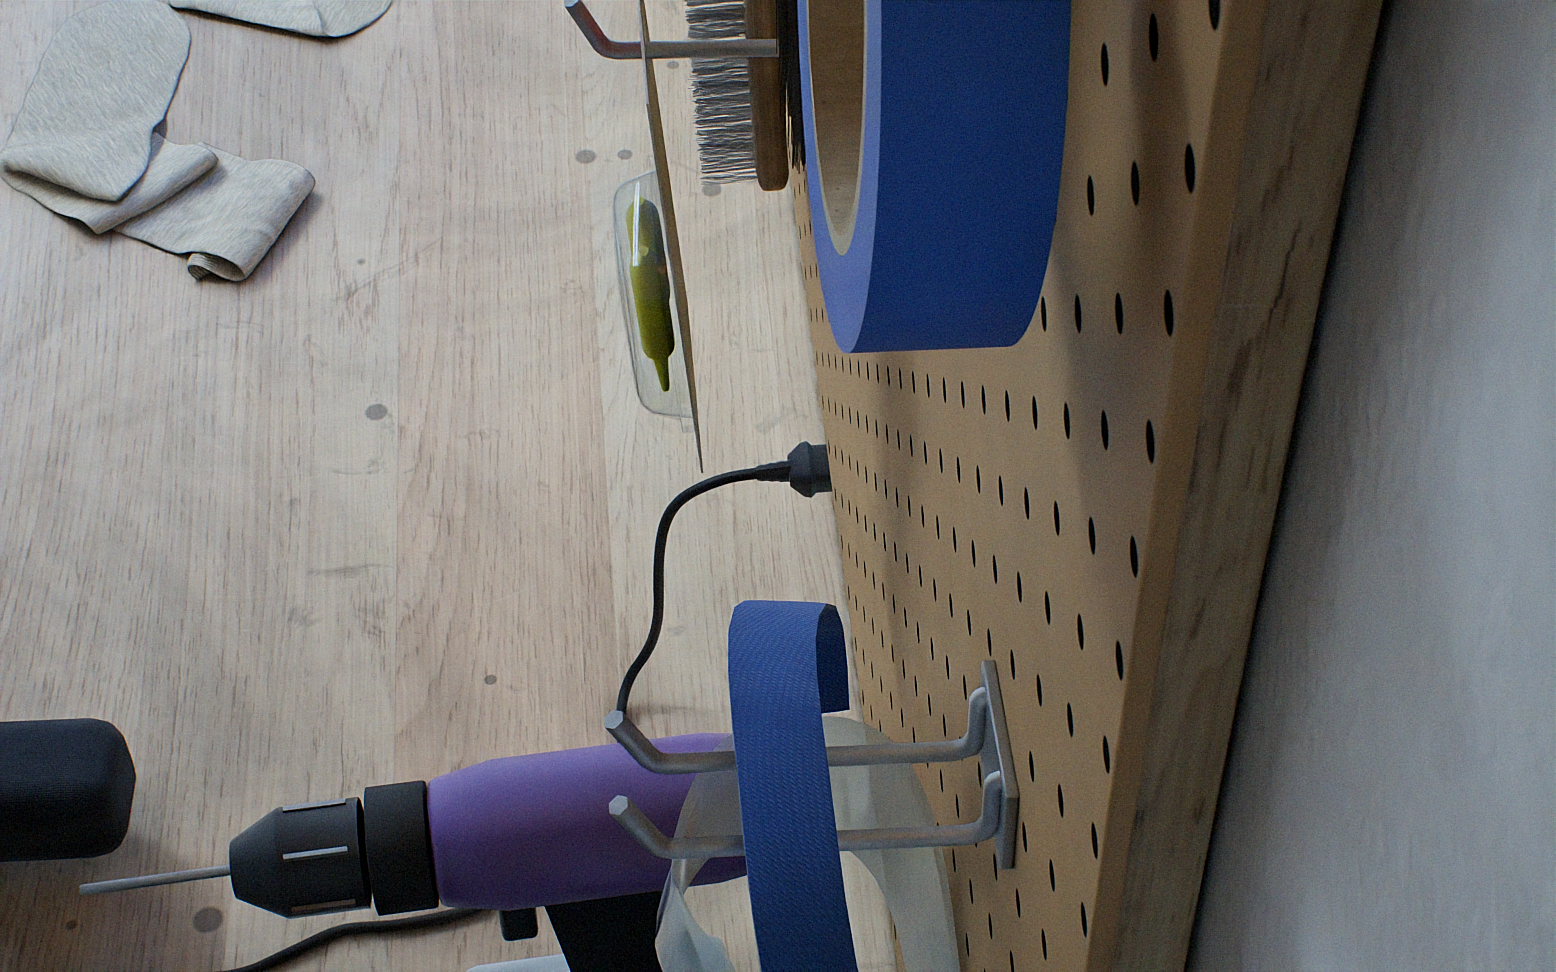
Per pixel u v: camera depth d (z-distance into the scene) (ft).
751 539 4.314
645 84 2.261
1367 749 1.149
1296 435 1.230
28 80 5.109
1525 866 0.948
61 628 4.223
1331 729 1.208
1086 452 1.358
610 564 4.286
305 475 4.427
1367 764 1.151
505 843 3.089
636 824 1.757
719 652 4.161
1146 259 1.157
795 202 3.742
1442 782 1.041
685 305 2.676
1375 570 1.112
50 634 4.215
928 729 2.348
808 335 4.622
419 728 4.077
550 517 4.355
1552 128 0.862
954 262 1.176
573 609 4.225
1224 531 1.259
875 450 2.686
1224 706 1.373
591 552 4.303
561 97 5.053
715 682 4.123
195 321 4.673
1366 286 1.093
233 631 4.211
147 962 3.816
